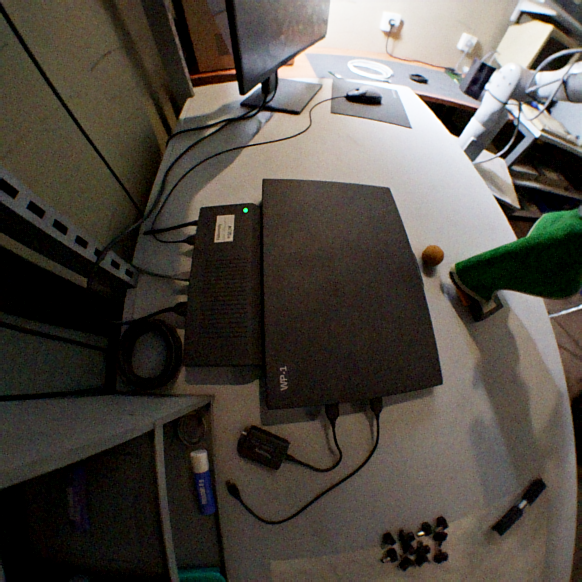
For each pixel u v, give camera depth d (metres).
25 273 0.176
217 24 0.453
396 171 0.407
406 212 0.366
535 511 0.174
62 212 0.264
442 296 0.308
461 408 0.249
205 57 0.602
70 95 0.234
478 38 0.625
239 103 0.511
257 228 0.314
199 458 0.205
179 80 0.485
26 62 0.140
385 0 0.562
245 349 0.247
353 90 0.498
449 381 0.263
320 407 0.257
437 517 0.195
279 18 0.274
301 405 0.224
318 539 0.195
